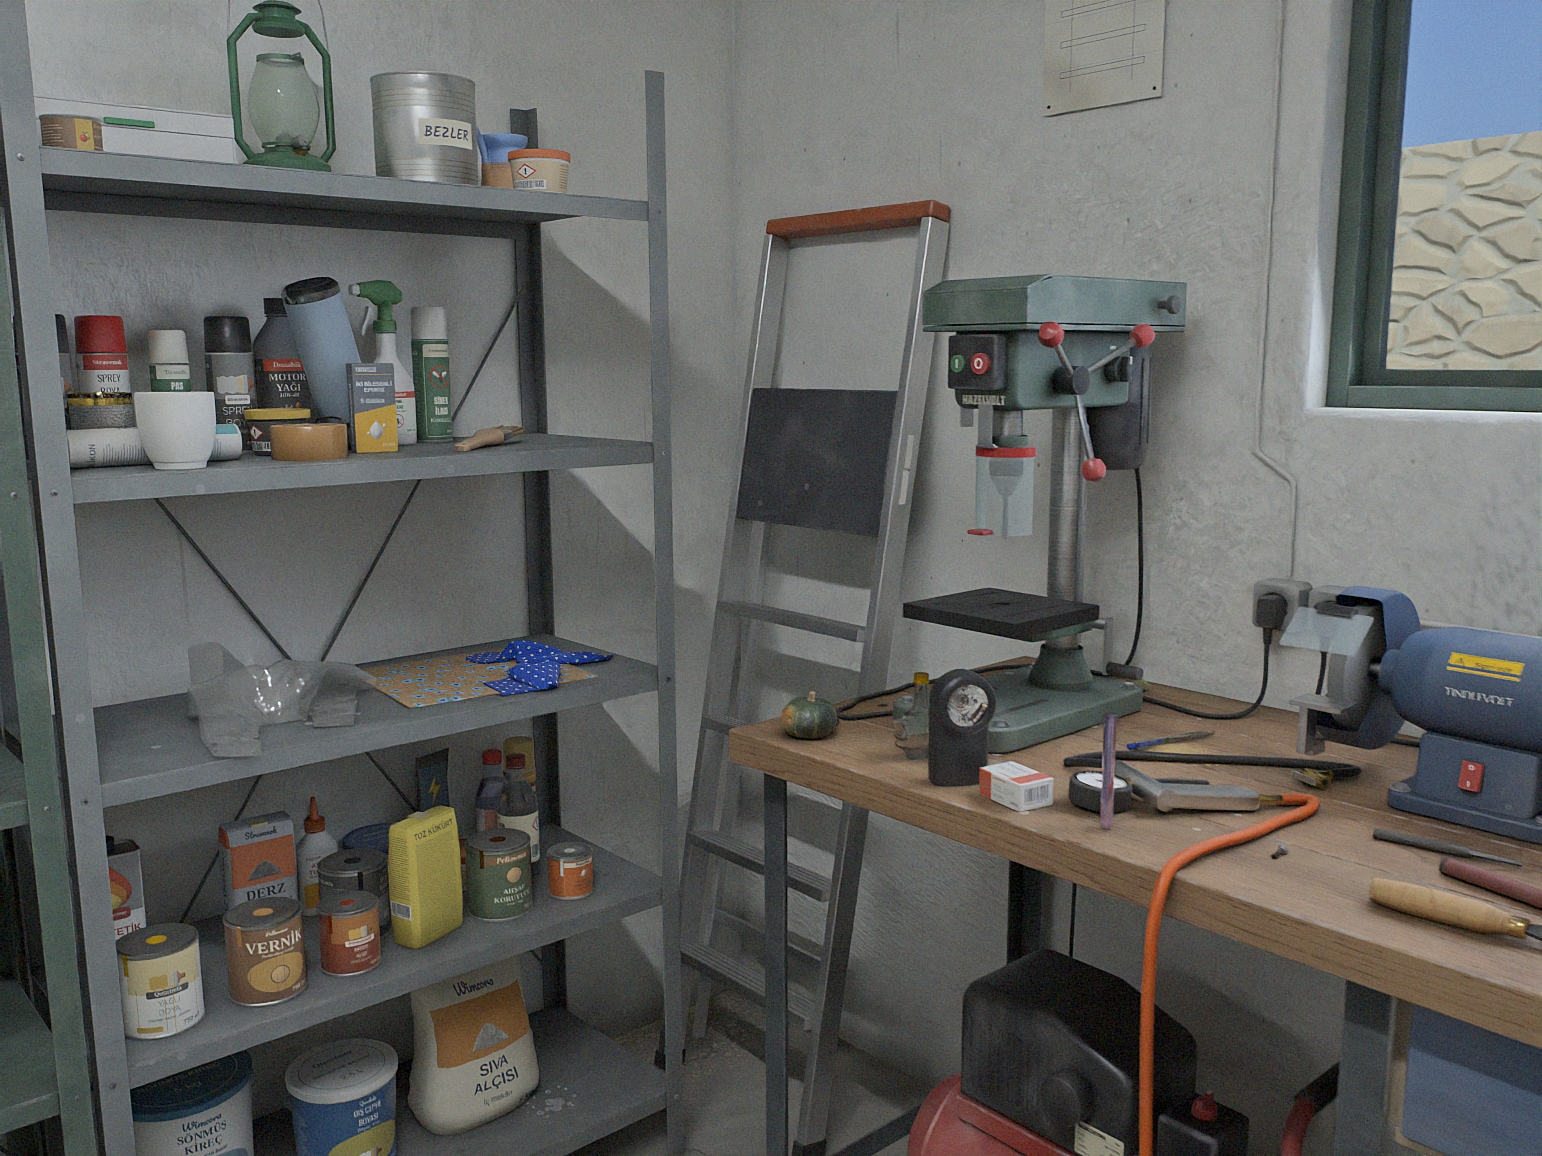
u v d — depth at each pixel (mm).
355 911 1852
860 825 2216
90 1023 1594
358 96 2069
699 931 2774
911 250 2262
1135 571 1997
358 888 1943
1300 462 1779
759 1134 2321
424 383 2071
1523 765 1338
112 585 1916
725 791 2517
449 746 2319
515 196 1830
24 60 1414
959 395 1692
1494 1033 1079
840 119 2354
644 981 2688
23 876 1875
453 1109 2088
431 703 1910
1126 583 2011
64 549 1499
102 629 1914
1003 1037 1714
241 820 1966
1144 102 1893
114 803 1574
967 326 1637
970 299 1628
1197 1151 1551
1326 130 1721
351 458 1773
